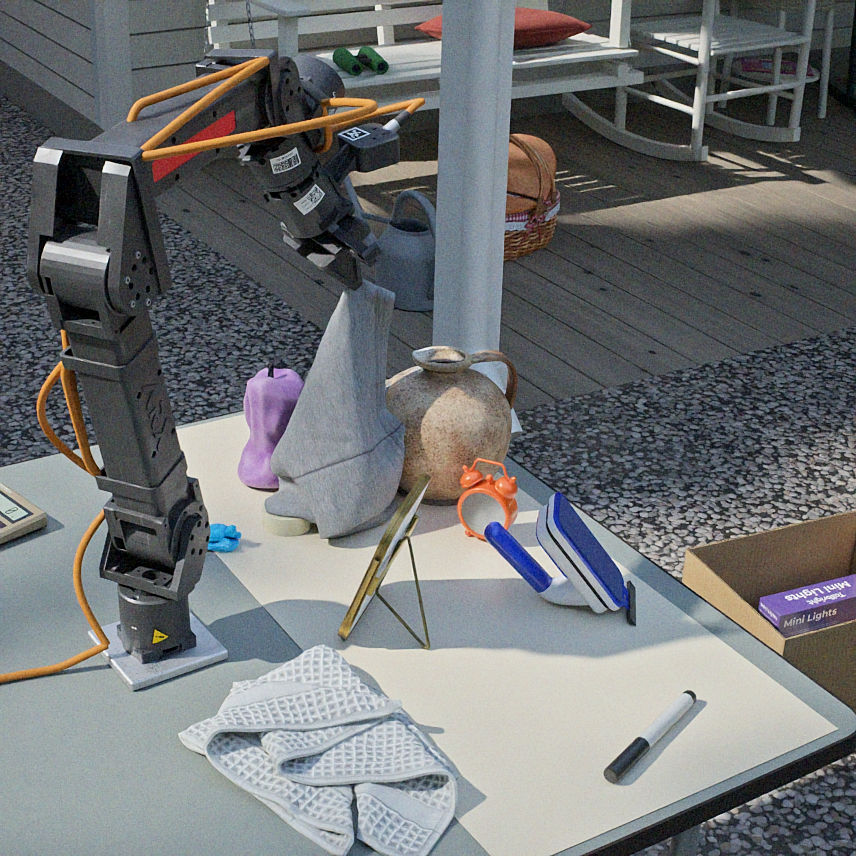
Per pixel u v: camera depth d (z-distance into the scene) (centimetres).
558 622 137.3
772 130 542.9
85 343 113.4
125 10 471.4
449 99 307.8
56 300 110.8
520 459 319.8
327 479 146.5
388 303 146.7
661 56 594.9
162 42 483.2
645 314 394.8
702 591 238.8
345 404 145.8
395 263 388.0
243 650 132.2
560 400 346.4
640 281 416.4
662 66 596.6
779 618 243.9
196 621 134.4
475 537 150.5
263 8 457.4
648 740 120.1
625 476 314.3
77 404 119.3
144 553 126.7
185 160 115.3
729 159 528.8
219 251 429.1
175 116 114.6
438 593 141.2
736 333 385.2
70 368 115.8
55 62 522.8
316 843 110.3
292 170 131.6
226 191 479.1
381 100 440.1
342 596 140.3
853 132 569.6
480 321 315.0
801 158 533.5
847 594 249.7
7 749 118.7
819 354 374.7
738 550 246.2
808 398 350.9
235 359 362.1
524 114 570.6
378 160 137.3
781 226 463.7
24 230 442.6
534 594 141.4
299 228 136.6
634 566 146.5
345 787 114.6
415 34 532.0
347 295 145.2
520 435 329.9
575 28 466.7
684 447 326.8
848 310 402.2
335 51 437.4
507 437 154.7
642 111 584.4
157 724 122.4
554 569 145.5
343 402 145.8
